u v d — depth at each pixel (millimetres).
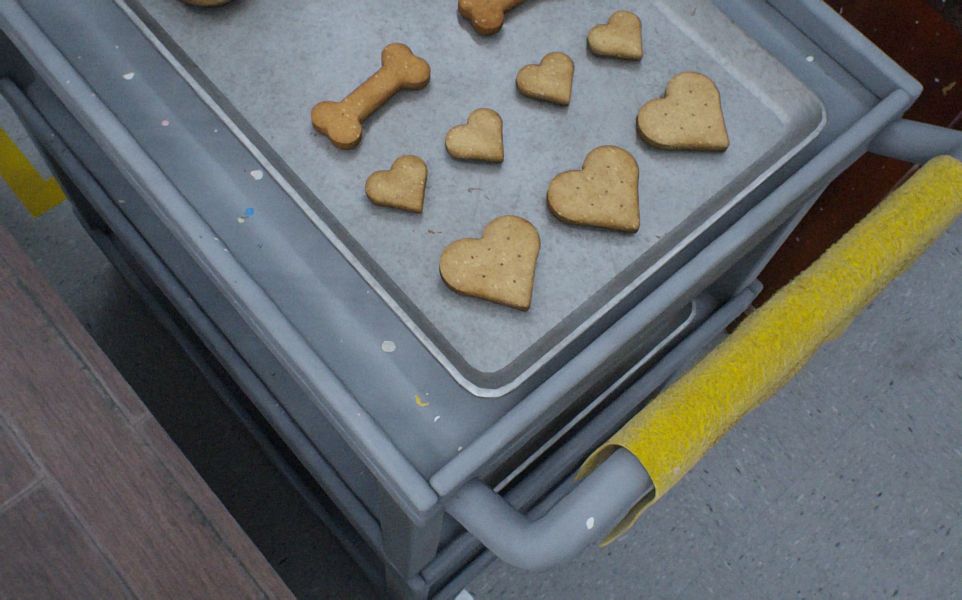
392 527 729
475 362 629
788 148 690
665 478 542
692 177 695
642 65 730
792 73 708
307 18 726
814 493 1489
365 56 716
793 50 747
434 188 677
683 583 1423
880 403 1554
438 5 739
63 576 527
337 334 632
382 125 694
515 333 639
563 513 534
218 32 715
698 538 1450
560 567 1420
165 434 561
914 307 1625
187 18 718
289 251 652
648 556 1435
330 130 675
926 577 1451
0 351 574
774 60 711
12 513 538
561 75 709
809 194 703
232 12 723
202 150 678
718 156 703
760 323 579
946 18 780
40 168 1613
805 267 1166
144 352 1503
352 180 675
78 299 1529
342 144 675
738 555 1445
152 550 536
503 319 642
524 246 652
